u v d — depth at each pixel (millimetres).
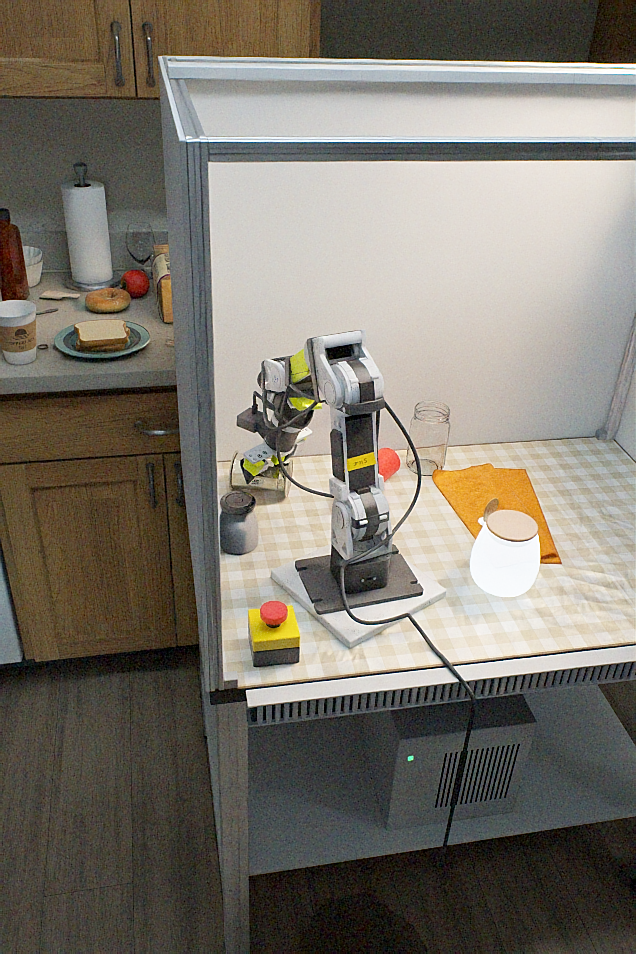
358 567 1288
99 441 1790
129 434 1795
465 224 1498
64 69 1638
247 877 1450
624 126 1453
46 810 1873
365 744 1726
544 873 1791
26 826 1838
